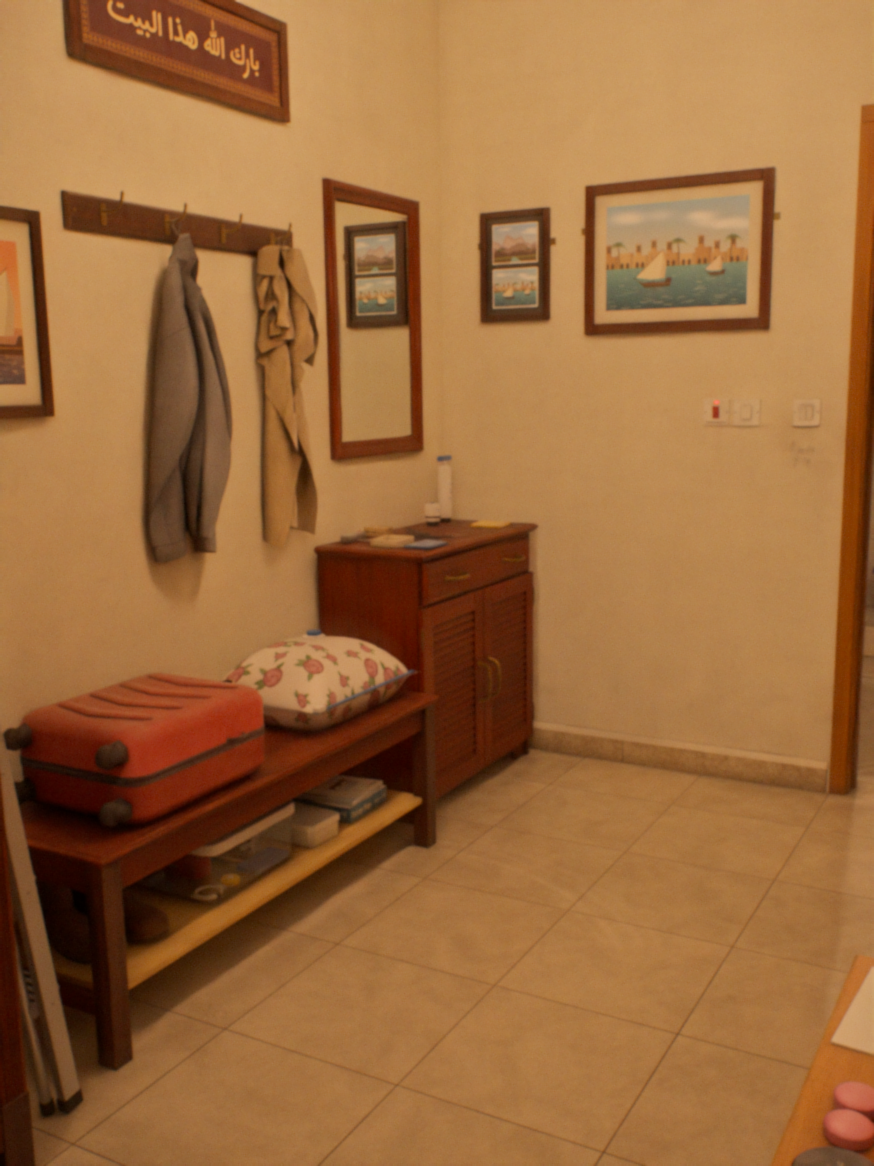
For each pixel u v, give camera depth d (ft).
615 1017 8.184
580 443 13.326
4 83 8.191
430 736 11.064
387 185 12.643
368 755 10.173
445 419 14.130
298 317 10.897
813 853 10.966
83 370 9.028
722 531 12.684
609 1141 6.849
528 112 12.992
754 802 12.311
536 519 13.752
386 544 11.650
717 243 12.175
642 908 9.871
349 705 10.138
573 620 13.729
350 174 12.011
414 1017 8.221
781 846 11.141
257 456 11.004
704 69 11.996
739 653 12.811
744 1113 7.093
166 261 9.741
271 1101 7.277
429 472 13.920
